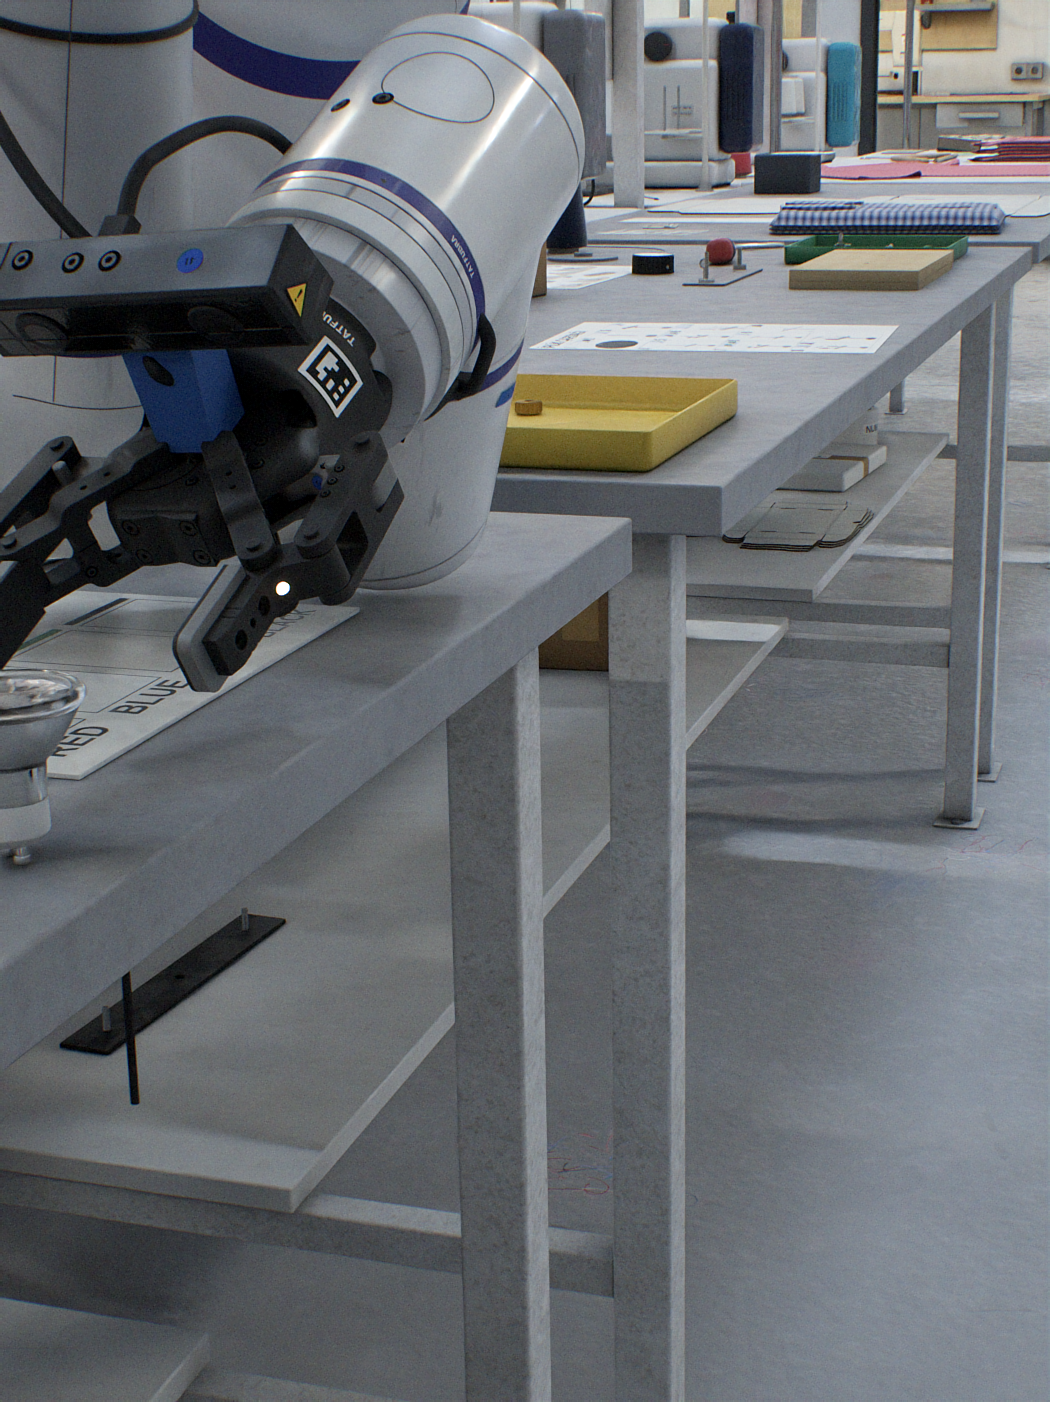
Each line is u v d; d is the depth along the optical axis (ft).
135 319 2.271
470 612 3.160
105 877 2.127
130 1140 5.221
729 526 4.183
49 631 3.066
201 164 3.522
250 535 2.253
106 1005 5.991
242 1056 5.661
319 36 3.283
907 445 14.744
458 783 3.770
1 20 2.536
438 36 2.776
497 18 12.131
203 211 3.579
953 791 9.979
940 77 39.364
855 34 27.471
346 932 6.474
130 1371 4.283
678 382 4.970
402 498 2.366
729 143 16.100
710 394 4.690
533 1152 3.968
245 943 6.369
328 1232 4.999
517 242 2.715
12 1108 5.396
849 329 6.547
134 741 2.545
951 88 39.356
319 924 6.540
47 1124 5.309
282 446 2.375
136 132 2.639
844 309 7.123
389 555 3.104
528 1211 3.965
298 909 6.662
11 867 2.159
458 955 3.859
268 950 6.351
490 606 3.193
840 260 8.150
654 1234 4.719
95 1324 4.448
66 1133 5.262
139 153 2.657
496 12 12.129
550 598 3.392
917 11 37.778
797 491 13.190
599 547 3.634
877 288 7.737
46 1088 5.500
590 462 4.268
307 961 6.266
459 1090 3.932
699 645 9.664
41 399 2.819
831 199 13.184
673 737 4.424
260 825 2.418
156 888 2.189
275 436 2.395
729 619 10.117
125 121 2.622
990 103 37.039
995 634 10.462
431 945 6.366
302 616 3.126
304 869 6.999
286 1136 5.227
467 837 3.792
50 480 2.480
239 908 6.678
